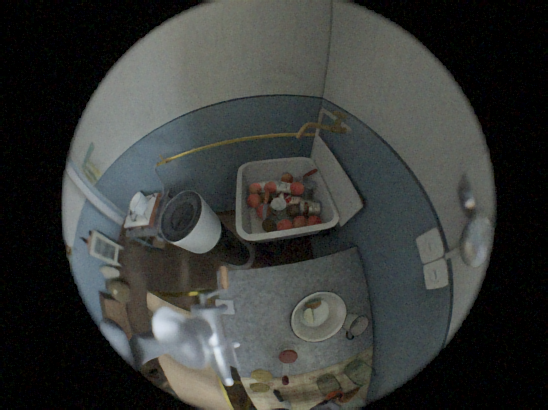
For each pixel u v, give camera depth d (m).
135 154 0.478
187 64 0.209
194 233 0.379
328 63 0.323
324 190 0.640
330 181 0.606
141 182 0.711
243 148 0.789
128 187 0.667
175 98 0.347
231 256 0.759
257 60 0.312
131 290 0.687
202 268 1.119
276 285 0.410
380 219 0.356
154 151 0.557
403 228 0.251
